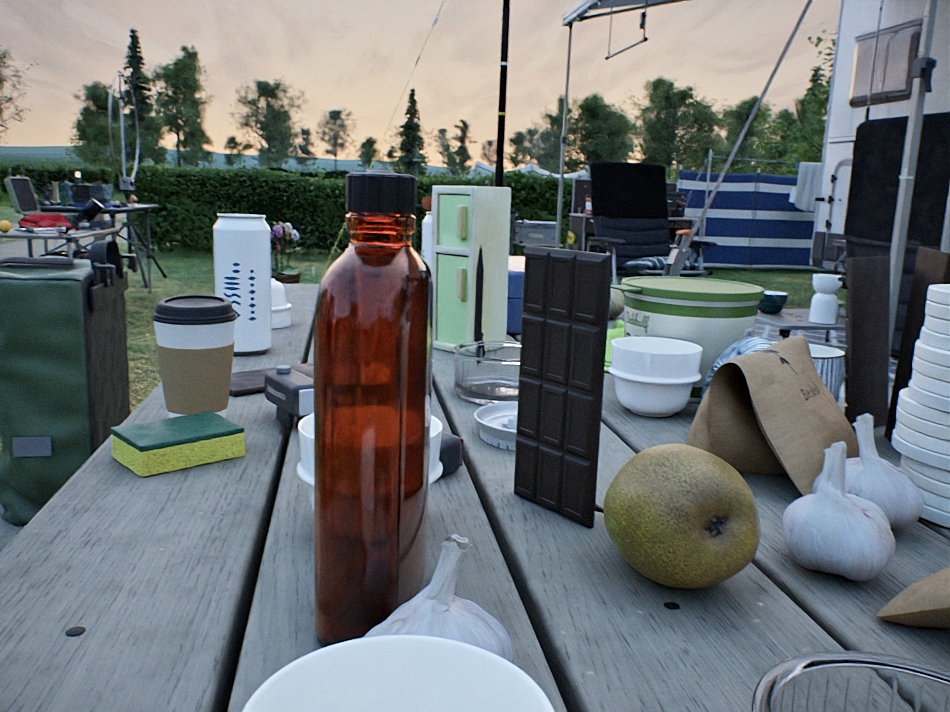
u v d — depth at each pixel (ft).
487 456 2.118
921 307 2.248
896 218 7.468
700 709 1.107
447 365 3.180
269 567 1.469
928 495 1.795
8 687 1.101
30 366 3.743
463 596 1.390
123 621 1.274
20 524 3.903
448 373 3.044
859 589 1.468
